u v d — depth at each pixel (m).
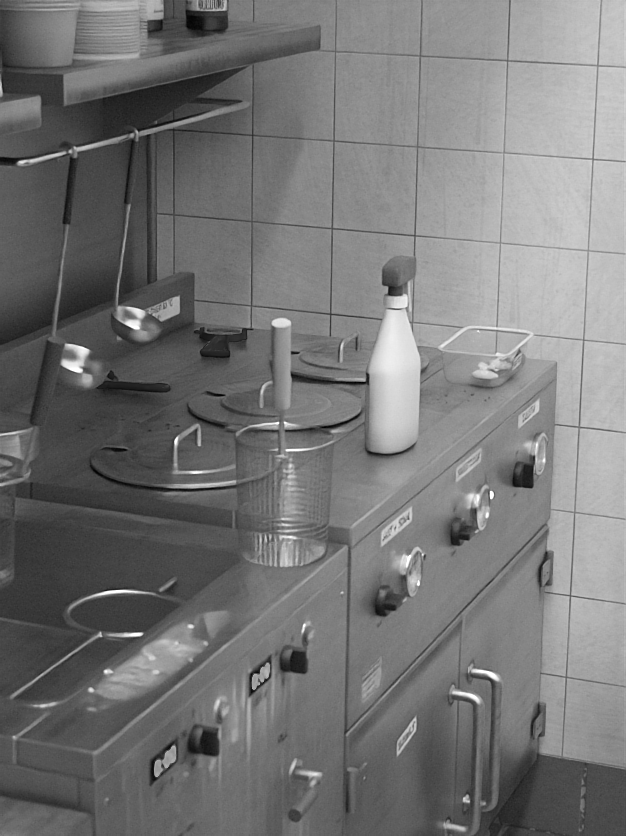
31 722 2.066
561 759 3.693
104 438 2.982
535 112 3.424
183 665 2.216
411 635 2.895
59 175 3.389
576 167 3.420
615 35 3.344
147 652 2.250
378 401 2.898
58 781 2.024
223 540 2.616
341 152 3.568
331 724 2.625
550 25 3.379
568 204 3.441
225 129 3.638
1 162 2.781
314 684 2.550
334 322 3.650
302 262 3.645
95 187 3.511
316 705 2.565
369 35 3.498
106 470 2.801
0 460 2.584
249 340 3.586
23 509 2.724
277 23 3.438
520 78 3.419
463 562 3.094
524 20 3.393
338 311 3.642
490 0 3.406
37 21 2.676
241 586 2.454
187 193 3.696
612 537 3.555
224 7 3.273
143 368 3.383
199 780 2.246
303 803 2.425
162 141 3.689
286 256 3.654
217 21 3.270
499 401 3.217
